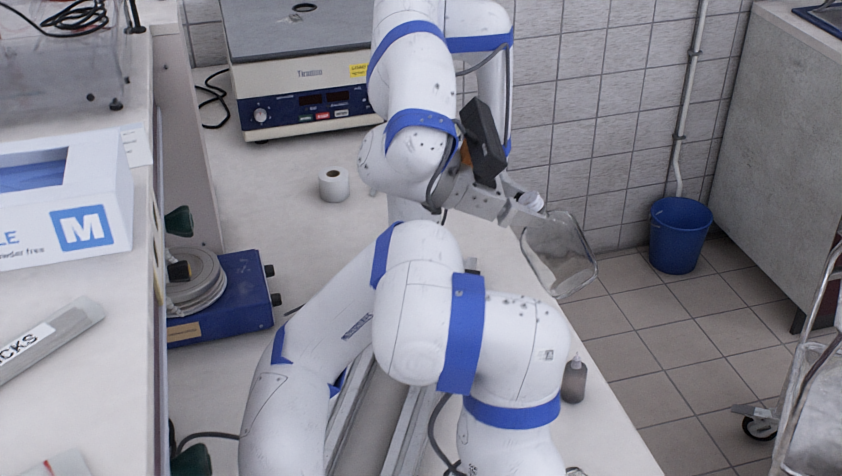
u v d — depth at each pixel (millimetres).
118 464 553
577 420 1169
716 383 2445
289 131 1807
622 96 2608
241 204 1634
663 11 2472
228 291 1310
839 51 2211
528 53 2429
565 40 2438
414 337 638
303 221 1583
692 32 2543
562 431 1153
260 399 772
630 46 2511
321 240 1532
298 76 1738
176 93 1274
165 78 1256
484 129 912
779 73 2461
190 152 1336
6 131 939
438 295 660
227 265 1365
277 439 731
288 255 1495
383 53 930
